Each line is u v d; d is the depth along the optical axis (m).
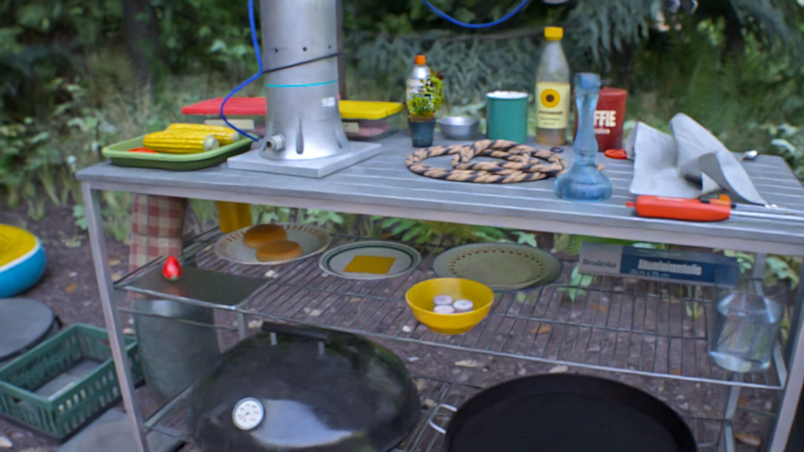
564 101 1.203
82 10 5.891
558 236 2.901
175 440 1.632
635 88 5.358
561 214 0.853
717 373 1.902
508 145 1.152
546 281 1.193
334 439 1.211
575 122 1.193
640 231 0.829
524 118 1.229
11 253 2.521
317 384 1.277
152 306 1.677
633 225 0.823
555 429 1.320
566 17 6.694
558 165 1.058
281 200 1.010
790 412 0.820
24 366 1.813
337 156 1.102
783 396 0.824
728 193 0.919
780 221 0.795
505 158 1.117
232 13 6.961
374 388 1.313
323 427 1.217
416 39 4.127
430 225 2.893
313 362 1.336
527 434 1.309
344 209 0.975
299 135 1.080
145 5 5.290
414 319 2.342
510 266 1.284
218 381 1.321
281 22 1.024
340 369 1.326
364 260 1.335
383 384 1.336
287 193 0.993
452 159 1.088
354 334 1.485
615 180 0.993
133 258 1.391
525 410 1.391
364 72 5.687
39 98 5.033
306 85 1.057
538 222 0.876
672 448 1.228
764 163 1.096
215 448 1.238
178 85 5.661
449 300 1.081
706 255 1.192
